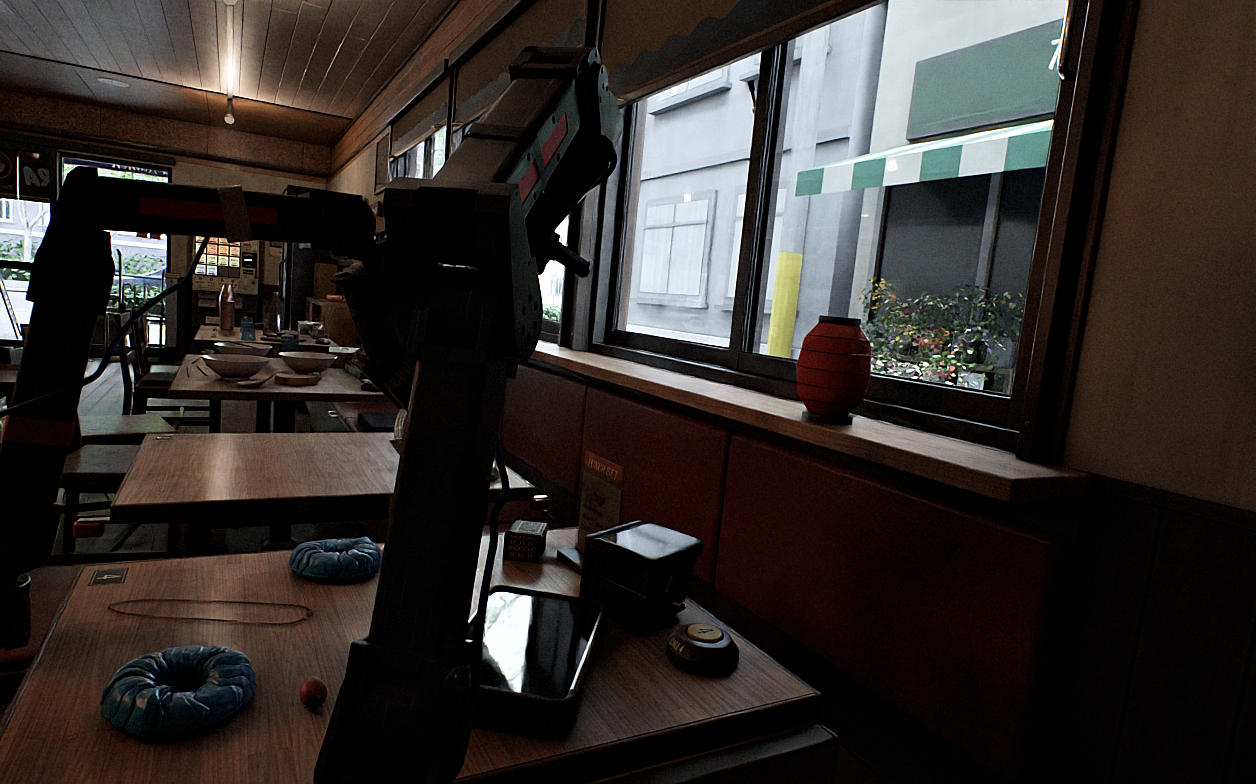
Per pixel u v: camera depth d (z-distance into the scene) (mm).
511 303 459
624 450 1857
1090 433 913
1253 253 772
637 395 1876
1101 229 907
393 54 4543
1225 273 793
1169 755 829
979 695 975
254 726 599
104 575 854
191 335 7602
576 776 605
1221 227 797
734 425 1515
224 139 7504
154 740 570
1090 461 912
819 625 1238
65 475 2076
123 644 707
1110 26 891
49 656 674
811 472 1263
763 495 1374
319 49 4582
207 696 595
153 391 3632
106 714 579
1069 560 910
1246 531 771
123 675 602
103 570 867
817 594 1244
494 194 436
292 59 4851
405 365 863
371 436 1753
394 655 448
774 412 1207
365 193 5914
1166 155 846
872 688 1135
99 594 806
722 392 1437
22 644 684
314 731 600
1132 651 866
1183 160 831
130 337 3857
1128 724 867
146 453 1410
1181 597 822
